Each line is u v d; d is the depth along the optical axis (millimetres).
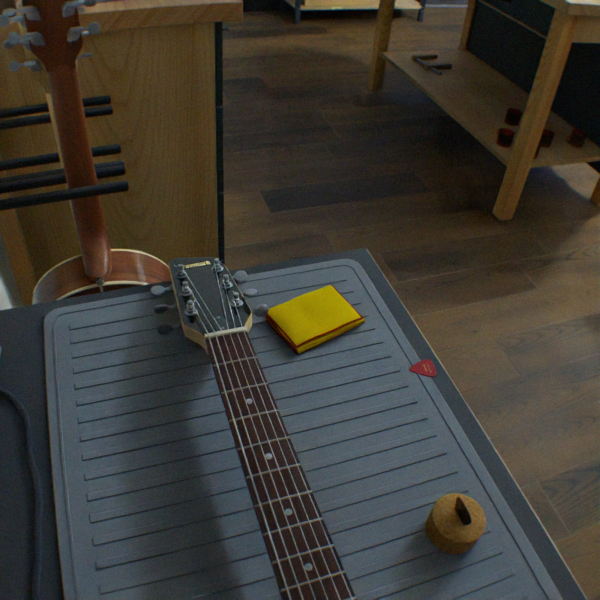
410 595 459
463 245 2141
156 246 1632
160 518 498
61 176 959
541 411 1600
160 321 672
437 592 461
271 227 2151
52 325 656
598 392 1658
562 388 1665
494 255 2109
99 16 1149
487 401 1619
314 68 3298
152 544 480
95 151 1028
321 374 628
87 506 501
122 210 1517
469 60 2981
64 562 461
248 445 495
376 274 759
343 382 620
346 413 593
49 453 541
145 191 1501
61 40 769
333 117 2840
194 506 509
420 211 2285
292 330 654
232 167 2443
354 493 527
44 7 721
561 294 1973
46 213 1448
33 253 1515
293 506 456
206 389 605
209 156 1491
